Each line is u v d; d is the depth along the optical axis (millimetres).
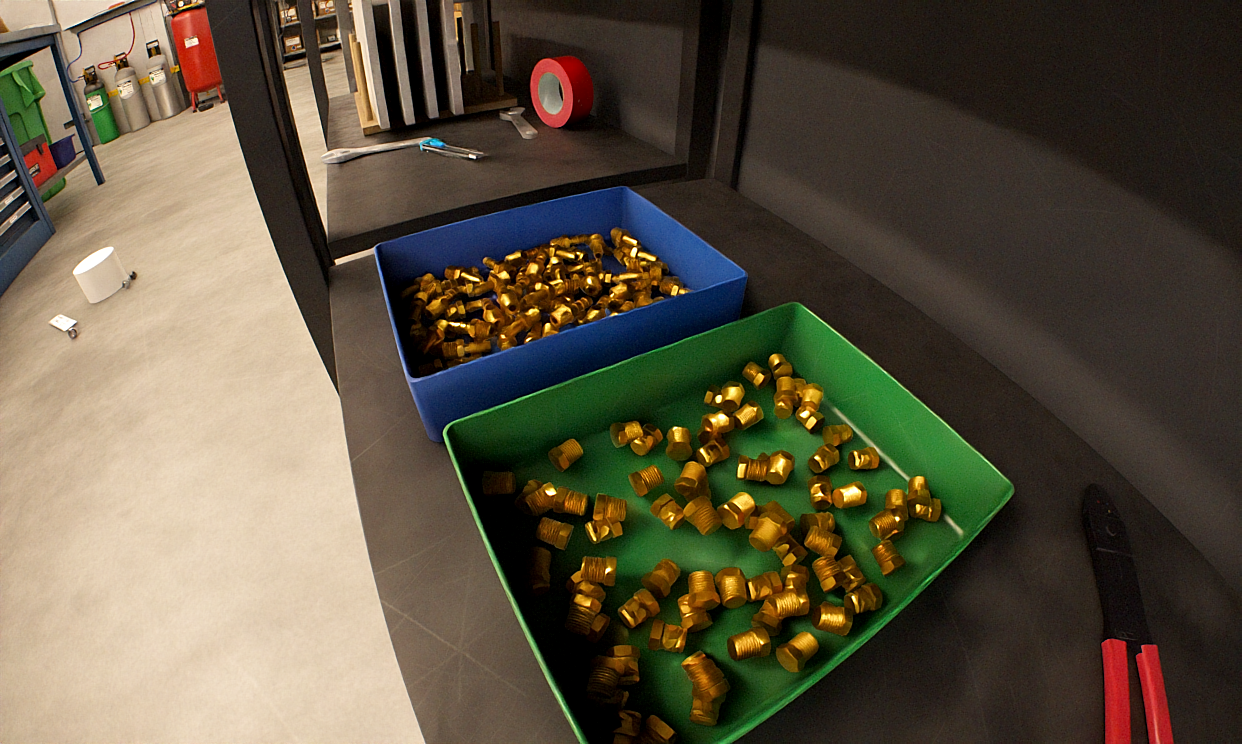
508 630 233
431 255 441
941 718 191
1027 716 183
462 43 1204
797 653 204
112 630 368
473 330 380
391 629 227
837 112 481
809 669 216
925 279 460
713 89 672
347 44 1242
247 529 507
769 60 533
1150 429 281
